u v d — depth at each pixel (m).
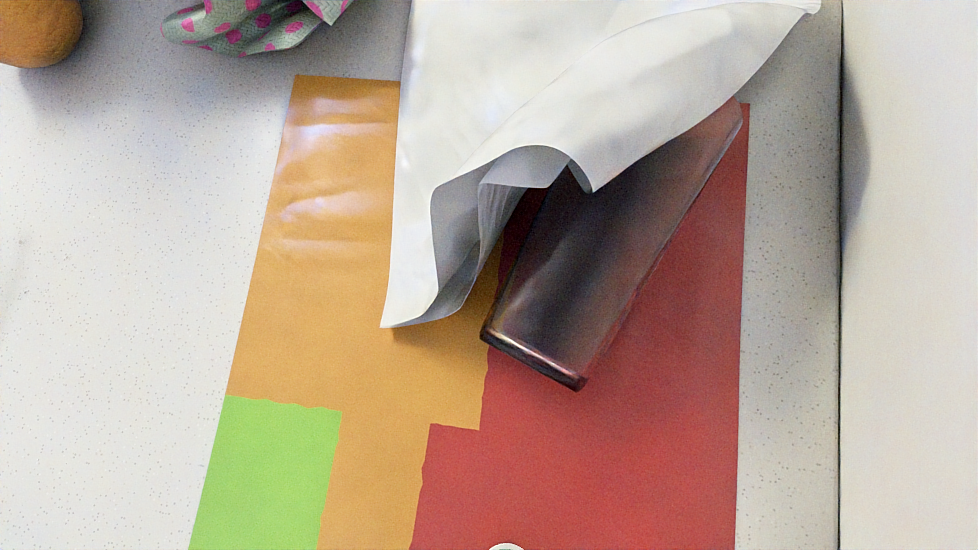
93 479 0.345
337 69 0.390
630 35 0.264
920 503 0.241
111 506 0.341
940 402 0.235
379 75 0.386
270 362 0.350
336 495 0.329
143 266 0.372
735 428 0.317
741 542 0.305
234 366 0.351
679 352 0.328
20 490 0.348
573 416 0.326
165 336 0.360
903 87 0.288
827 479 0.308
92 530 0.339
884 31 0.313
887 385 0.275
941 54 0.259
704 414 0.320
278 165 0.378
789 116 0.353
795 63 0.360
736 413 0.318
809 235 0.337
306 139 0.380
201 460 0.341
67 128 0.400
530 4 0.371
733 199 0.344
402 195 0.360
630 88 0.247
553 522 0.315
